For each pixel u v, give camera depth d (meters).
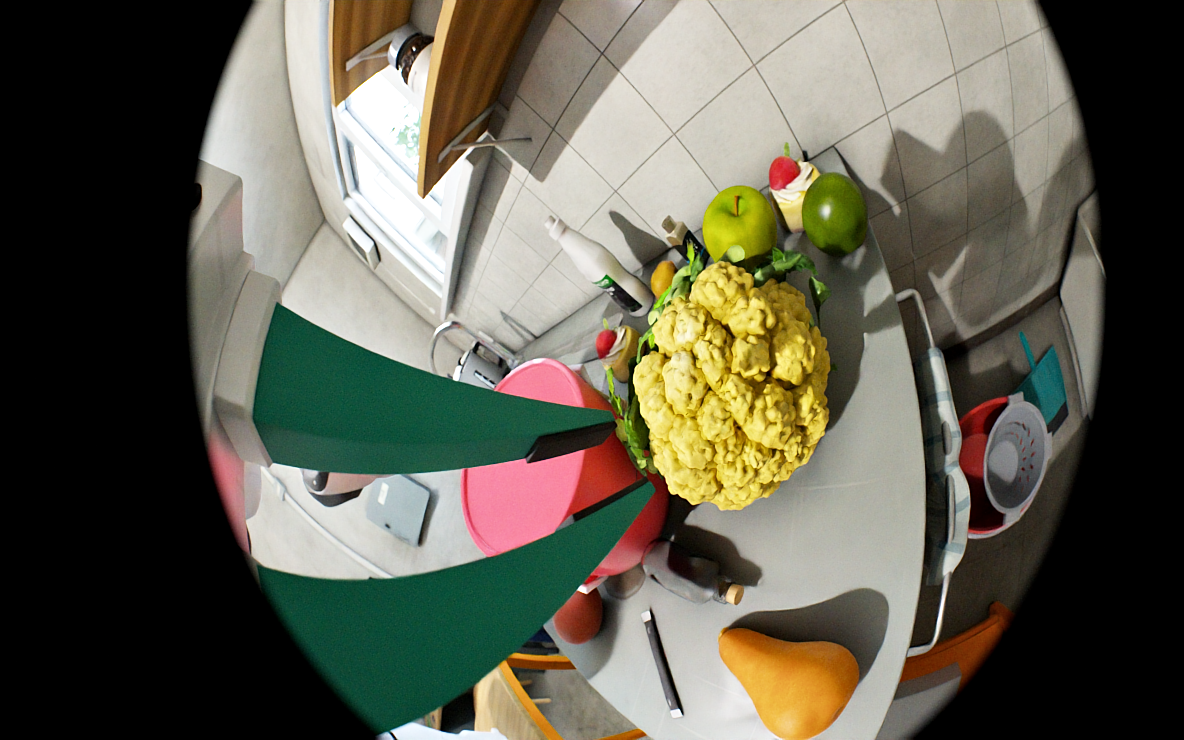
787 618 0.118
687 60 0.307
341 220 0.948
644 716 0.109
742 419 0.129
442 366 1.561
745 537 0.186
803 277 0.277
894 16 0.162
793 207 0.291
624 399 0.425
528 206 0.566
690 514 0.238
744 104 0.329
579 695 0.690
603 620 0.218
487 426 0.053
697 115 0.359
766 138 0.352
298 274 0.819
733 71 0.302
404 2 0.230
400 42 0.217
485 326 1.170
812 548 0.140
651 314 0.214
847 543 0.123
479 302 0.999
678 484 0.146
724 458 0.135
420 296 1.243
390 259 1.041
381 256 1.062
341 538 0.604
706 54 0.296
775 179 0.299
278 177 0.429
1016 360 0.277
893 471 0.123
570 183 0.499
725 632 0.131
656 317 0.213
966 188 0.240
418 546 1.012
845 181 0.204
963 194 0.250
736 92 0.320
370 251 0.945
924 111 0.218
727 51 0.285
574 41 0.313
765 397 0.130
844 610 0.093
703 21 0.266
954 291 0.379
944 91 0.180
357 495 0.165
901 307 0.475
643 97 0.358
